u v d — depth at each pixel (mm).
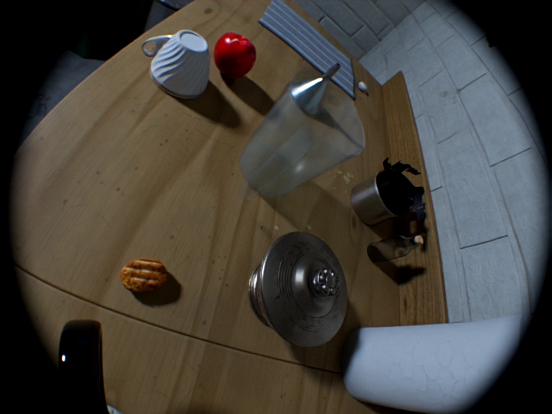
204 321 251
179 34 285
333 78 652
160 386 205
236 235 310
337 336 348
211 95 371
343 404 311
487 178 441
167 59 293
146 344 212
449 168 529
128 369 195
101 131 254
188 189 294
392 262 503
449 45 702
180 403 208
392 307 450
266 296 231
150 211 258
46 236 192
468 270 400
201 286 263
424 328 284
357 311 390
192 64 301
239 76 391
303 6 1126
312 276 251
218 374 239
